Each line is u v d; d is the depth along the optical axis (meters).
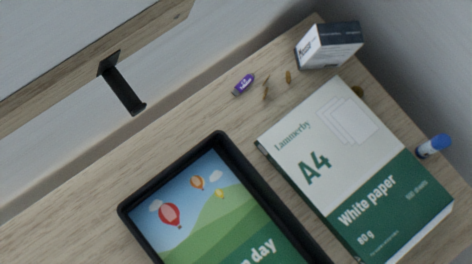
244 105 1.561
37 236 1.447
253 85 1.579
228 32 1.453
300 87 1.580
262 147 1.506
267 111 1.558
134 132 1.746
